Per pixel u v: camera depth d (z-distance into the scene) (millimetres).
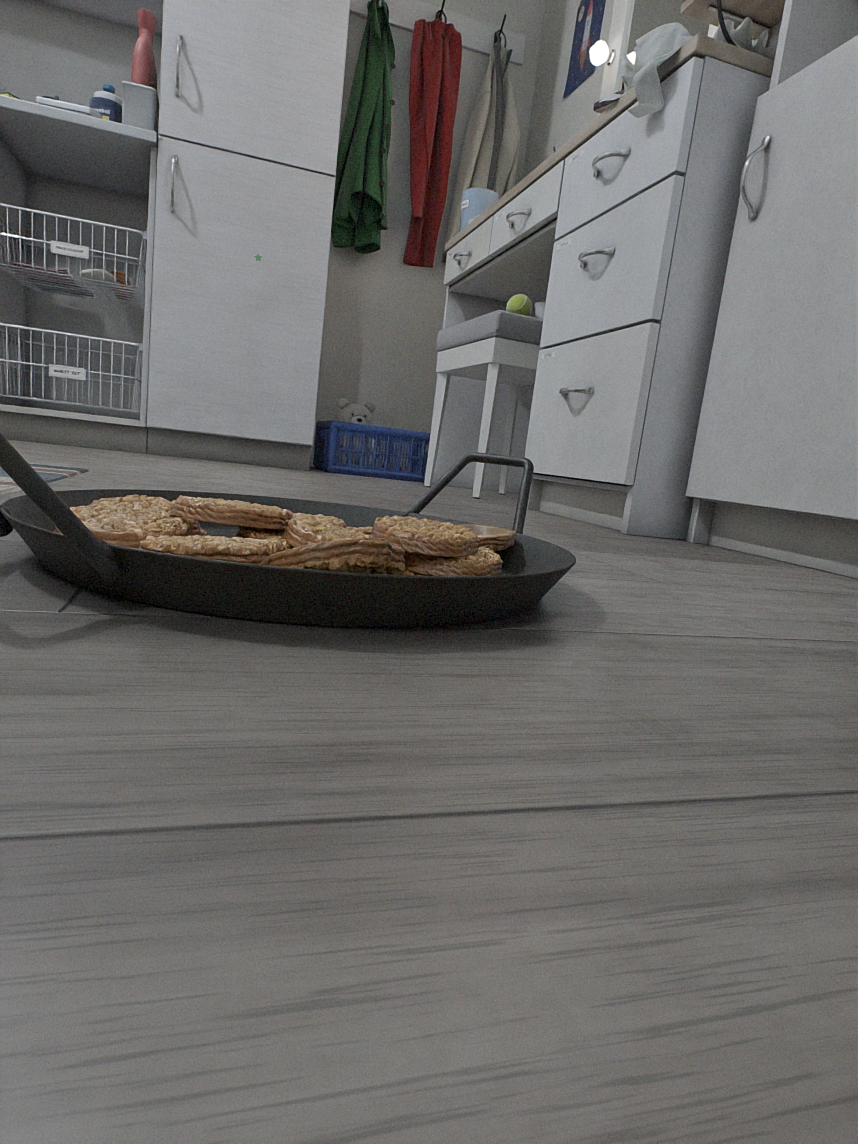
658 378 1113
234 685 255
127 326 2432
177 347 2024
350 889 145
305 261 2077
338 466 2283
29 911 128
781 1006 126
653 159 1108
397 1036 110
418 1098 100
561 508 1435
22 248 2257
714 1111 103
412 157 2508
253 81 1942
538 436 1451
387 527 459
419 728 235
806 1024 123
